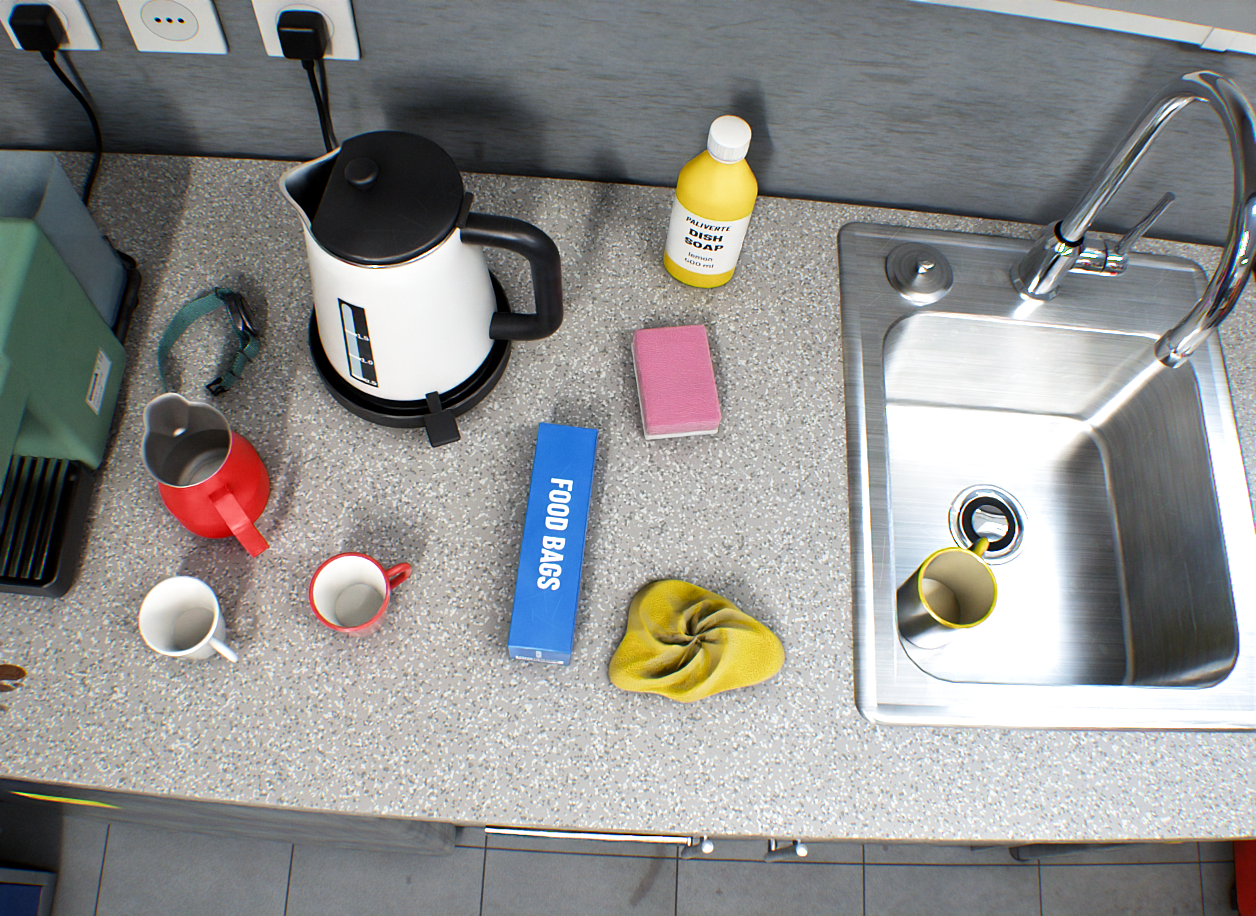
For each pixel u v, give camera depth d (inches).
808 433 38.10
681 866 65.18
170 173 40.51
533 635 32.75
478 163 41.99
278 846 63.76
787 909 64.56
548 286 32.80
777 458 37.63
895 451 45.52
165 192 40.15
